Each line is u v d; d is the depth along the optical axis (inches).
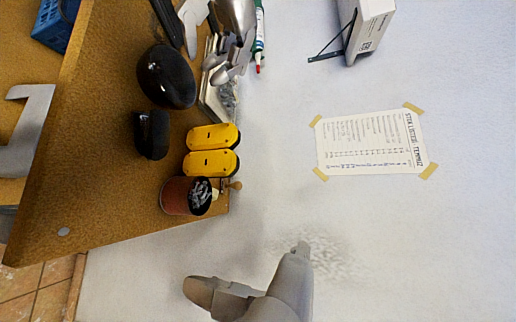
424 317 15.51
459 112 17.87
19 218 6.53
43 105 19.79
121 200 9.65
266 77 27.07
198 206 13.26
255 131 25.62
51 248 6.87
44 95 20.30
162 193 12.24
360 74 22.19
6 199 21.39
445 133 17.88
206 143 14.30
